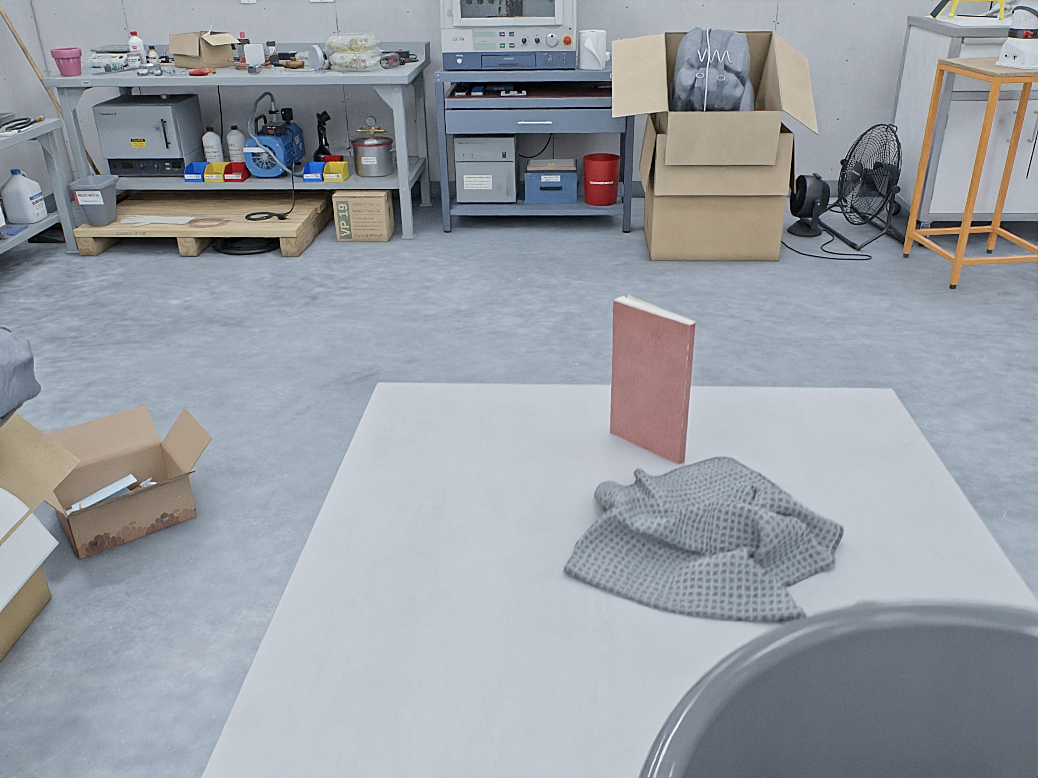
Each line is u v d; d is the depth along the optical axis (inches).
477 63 175.93
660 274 165.26
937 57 166.79
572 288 159.61
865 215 192.86
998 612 18.20
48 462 76.43
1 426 75.22
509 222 196.56
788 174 162.11
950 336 138.14
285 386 126.90
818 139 204.51
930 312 146.81
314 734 27.85
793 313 147.47
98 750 70.48
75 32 203.94
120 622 83.65
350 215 183.40
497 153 186.69
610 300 154.11
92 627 83.11
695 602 32.63
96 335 144.49
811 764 18.71
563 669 30.11
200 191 203.46
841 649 18.10
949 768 19.24
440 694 29.22
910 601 18.52
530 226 193.62
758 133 157.45
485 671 30.09
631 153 180.61
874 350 134.10
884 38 194.09
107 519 92.48
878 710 18.79
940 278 160.78
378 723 28.19
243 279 166.89
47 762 69.54
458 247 181.58
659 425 41.52
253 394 124.85
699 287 158.92
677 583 33.50
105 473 100.16
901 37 193.79
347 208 182.75
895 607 18.37
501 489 39.90
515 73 175.03
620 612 32.57
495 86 189.28
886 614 18.26
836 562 34.91
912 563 34.77
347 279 165.88
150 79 174.46
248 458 109.55
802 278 162.04
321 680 29.86
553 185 190.46
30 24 201.54
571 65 175.02
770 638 17.62
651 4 193.89
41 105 206.05
